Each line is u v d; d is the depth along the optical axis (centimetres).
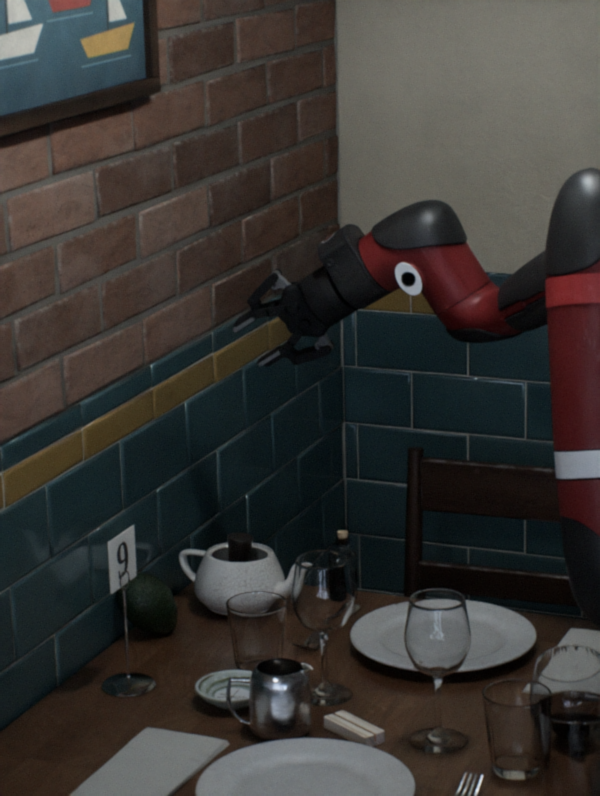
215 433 305.9
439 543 354.4
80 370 265.4
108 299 271.4
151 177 280.0
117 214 272.4
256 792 232.5
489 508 321.9
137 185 276.2
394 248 265.2
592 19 320.3
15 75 242.8
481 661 265.0
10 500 251.5
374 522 358.0
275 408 326.5
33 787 237.5
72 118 258.6
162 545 292.2
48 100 250.5
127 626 262.6
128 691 261.6
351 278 269.3
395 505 355.6
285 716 246.0
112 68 265.0
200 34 290.4
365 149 340.7
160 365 286.9
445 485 323.4
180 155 287.6
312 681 264.8
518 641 271.3
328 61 335.7
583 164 326.8
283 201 323.7
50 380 258.6
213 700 254.7
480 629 277.7
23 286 250.4
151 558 289.4
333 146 340.4
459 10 328.3
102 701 260.4
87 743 248.5
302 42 324.7
